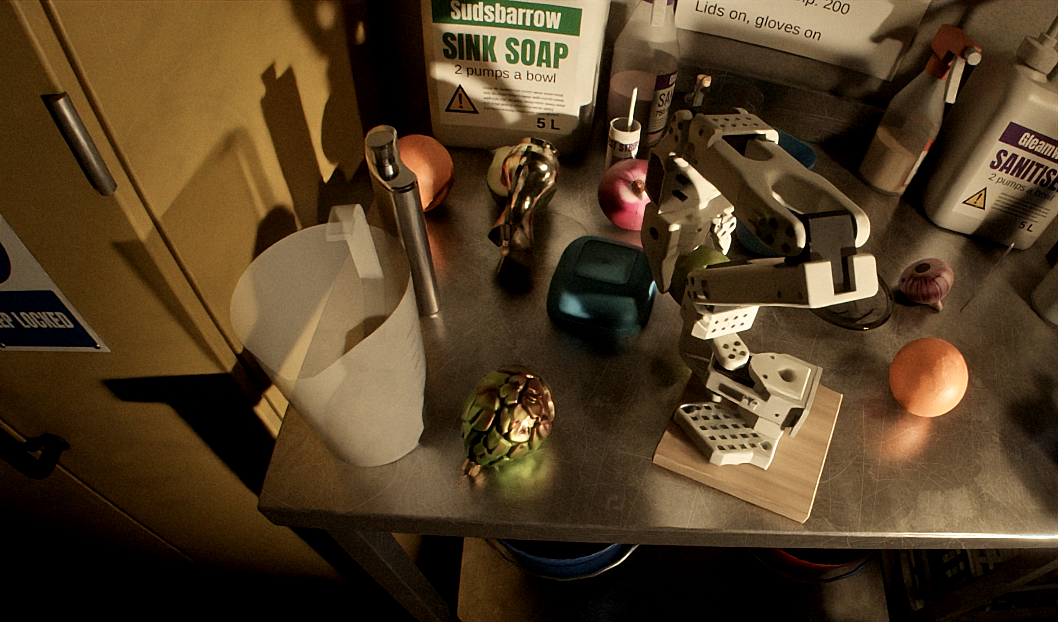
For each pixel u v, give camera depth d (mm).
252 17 305
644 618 1064
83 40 164
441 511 406
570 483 450
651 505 465
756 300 343
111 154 213
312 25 393
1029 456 627
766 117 738
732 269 354
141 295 297
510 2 439
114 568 758
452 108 524
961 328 688
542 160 477
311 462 384
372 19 521
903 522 533
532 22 461
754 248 611
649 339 536
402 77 600
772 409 458
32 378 326
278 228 432
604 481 461
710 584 1135
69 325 293
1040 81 604
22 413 360
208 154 306
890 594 1476
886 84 718
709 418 479
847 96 733
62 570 807
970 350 674
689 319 433
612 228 587
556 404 477
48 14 139
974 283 742
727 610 1122
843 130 767
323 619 1018
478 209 544
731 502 488
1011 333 718
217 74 288
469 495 419
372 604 1070
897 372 554
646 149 666
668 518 464
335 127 498
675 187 385
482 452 400
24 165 183
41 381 333
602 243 514
